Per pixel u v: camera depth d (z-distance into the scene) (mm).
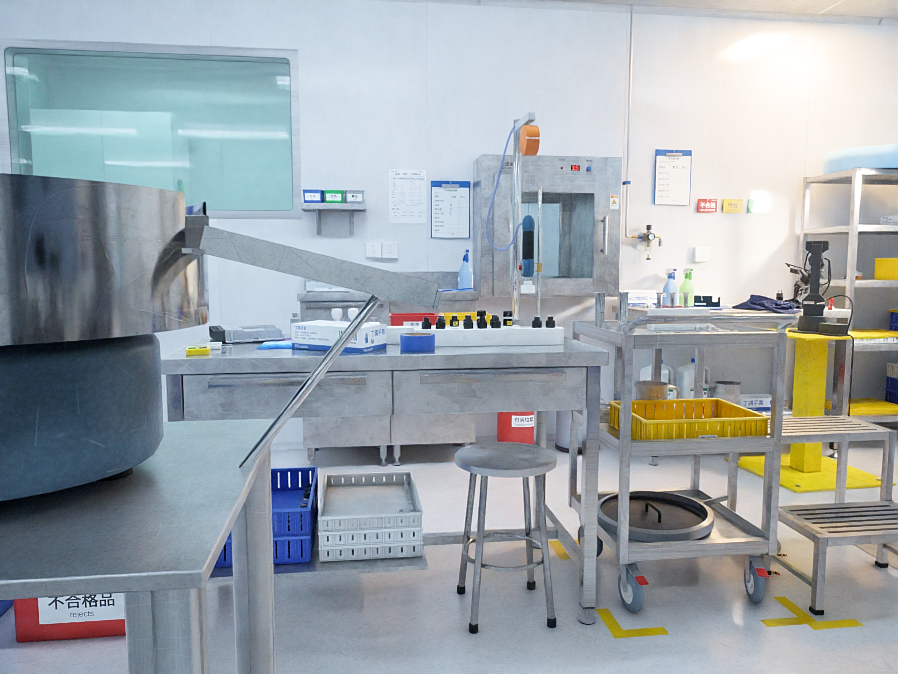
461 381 1796
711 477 3301
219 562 1892
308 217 3722
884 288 4216
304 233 3727
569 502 2463
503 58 3776
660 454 1978
